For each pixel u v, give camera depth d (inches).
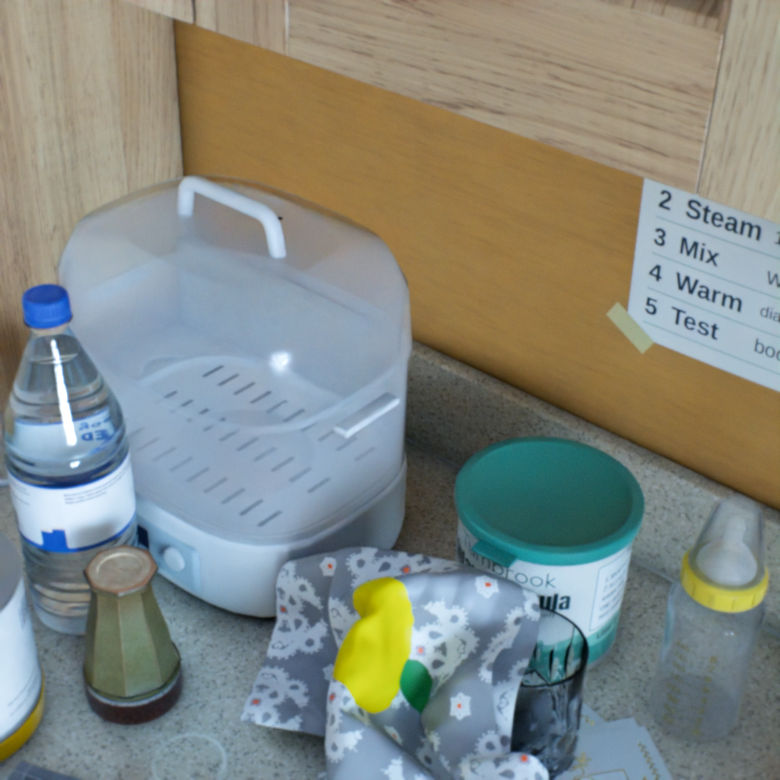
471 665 32.69
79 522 36.03
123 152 47.71
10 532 42.44
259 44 26.25
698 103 20.26
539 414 42.29
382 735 31.23
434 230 42.99
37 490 35.36
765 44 19.09
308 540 37.60
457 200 41.74
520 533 35.32
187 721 36.02
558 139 22.34
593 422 41.93
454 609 33.54
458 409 44.78
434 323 44.89
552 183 38.90
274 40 25.92
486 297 42.72
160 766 34.69
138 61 46.56
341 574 35.02
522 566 35.23
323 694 35.47
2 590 32.98
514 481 37.23
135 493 39.11
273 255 36.09
